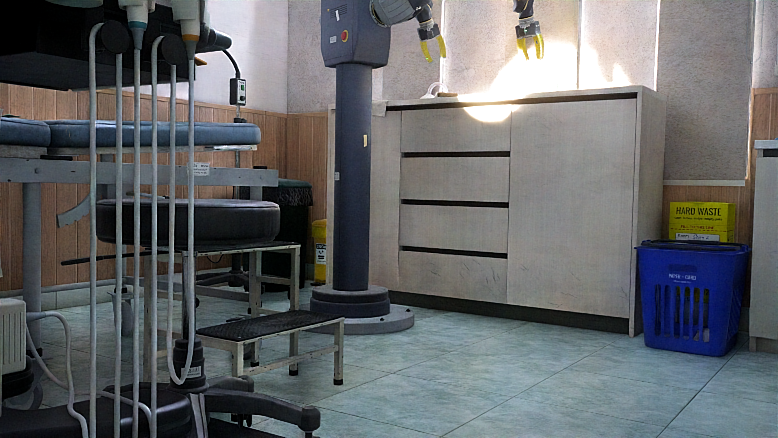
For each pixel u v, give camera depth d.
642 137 2.835
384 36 2.896
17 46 1.041
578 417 1.842
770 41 2.968
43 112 3.145
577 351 2.587
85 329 2.808
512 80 3.568
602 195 2.899
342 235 2.962
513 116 3.104
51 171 1.730
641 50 3.249
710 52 3.068
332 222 3.670
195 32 1.048
